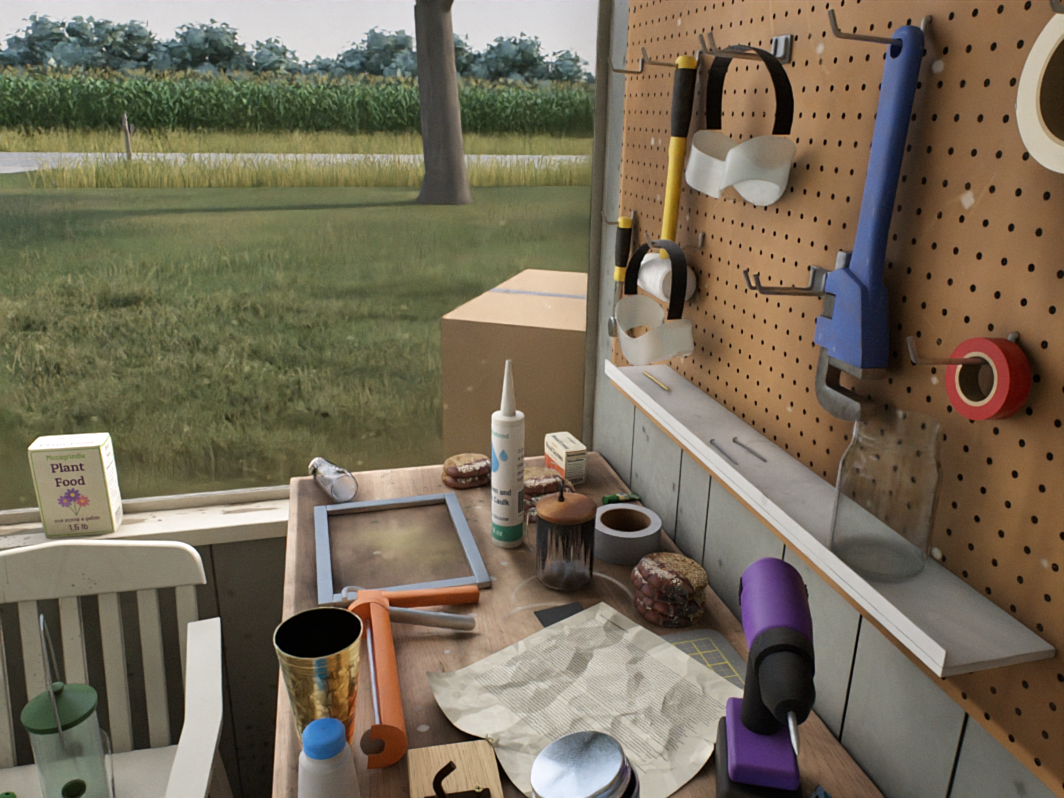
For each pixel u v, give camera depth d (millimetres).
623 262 1339
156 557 1445
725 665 1018
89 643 1557
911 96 676
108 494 1474
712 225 1072
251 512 1586
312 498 1439
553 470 1410
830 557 693
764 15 917
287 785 830
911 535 738
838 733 912
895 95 679
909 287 719
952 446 682
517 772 846
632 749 880
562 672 999
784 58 879
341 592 1162
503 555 1267
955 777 738
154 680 1470
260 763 1738
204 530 1526
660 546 1302
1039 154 535
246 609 1616
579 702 948
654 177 1246
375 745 848
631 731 905
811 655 688
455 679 984
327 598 1128
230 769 1725
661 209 1229
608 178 1513
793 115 875
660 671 1004
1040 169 581
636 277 1178
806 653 684
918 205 702
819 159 835
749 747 782
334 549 1256
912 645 599
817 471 876
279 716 924
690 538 1264
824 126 823
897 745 814
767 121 926
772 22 903
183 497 1593
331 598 1128
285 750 875
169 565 1451
